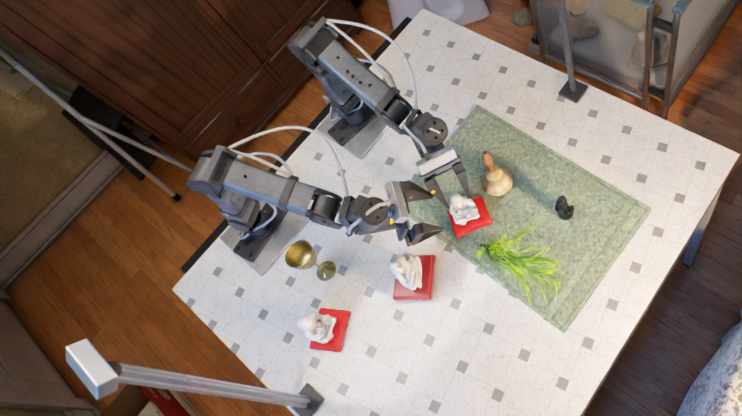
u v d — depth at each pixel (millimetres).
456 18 2818
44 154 2578
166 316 2437
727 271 2038
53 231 2759
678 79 2208
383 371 1274
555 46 2428
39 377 2281
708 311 1989
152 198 2760
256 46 2514
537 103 1523
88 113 2402
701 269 2060
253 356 1356
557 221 1349
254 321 1399
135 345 2403
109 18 1980
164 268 2555
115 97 2117
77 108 2438
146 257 2604
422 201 1452
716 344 1935
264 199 1126
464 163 1478
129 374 801
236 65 2483
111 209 2783
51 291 2628
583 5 2025
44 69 2420
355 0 3042
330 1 2734
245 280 1458
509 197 1405
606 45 2358
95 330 2480
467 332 1275
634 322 1210
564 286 1273
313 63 1266
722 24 2369
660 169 1360
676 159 1364
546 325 1246
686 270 2070
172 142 2393
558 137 1460
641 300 1228
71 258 2693
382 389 1256
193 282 1488
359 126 1588
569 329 1232
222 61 2418
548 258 1296
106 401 2312
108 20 1980
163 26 2145
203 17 2252
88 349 764
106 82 2066
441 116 1569
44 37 1843
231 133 2622
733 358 1241
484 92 1577
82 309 2545
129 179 2850
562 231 1335
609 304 1238
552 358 1211
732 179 2193
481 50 1650
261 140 2786
